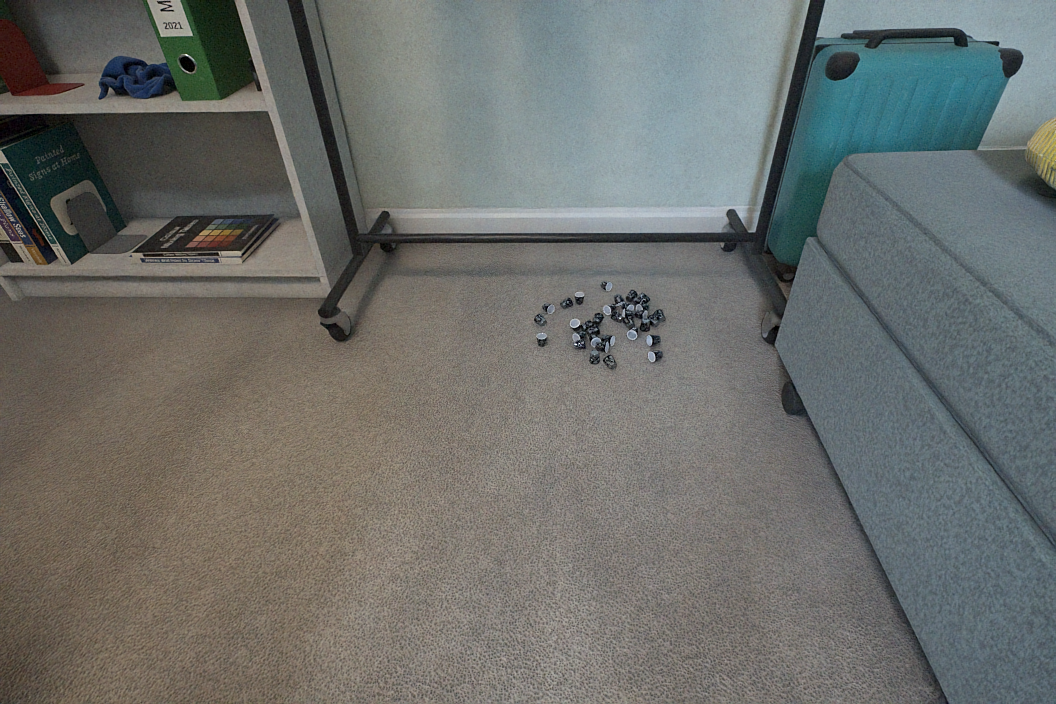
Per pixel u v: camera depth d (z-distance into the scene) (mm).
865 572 728
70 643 681
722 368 1066
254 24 951
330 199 1261
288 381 1067
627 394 1014
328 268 1253
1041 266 512
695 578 728
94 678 648
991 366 496
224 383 1067
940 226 593
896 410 638
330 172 1260
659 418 963
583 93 1282
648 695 619
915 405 603
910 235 618
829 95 1043
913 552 604
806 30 946
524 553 763
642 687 626
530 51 1234
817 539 769
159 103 1036
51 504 849
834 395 785
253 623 695
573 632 676
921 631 590
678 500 826
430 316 1233
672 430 940
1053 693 430
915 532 601
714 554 755
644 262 1403
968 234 568
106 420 993
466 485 858
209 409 1010
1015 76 1221
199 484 873
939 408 571
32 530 812
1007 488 489
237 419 987
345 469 890
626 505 822
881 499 666
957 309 540
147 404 1025
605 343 1102
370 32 1225
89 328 1228
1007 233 564
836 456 777
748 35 1196
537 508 821
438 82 1281
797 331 912
